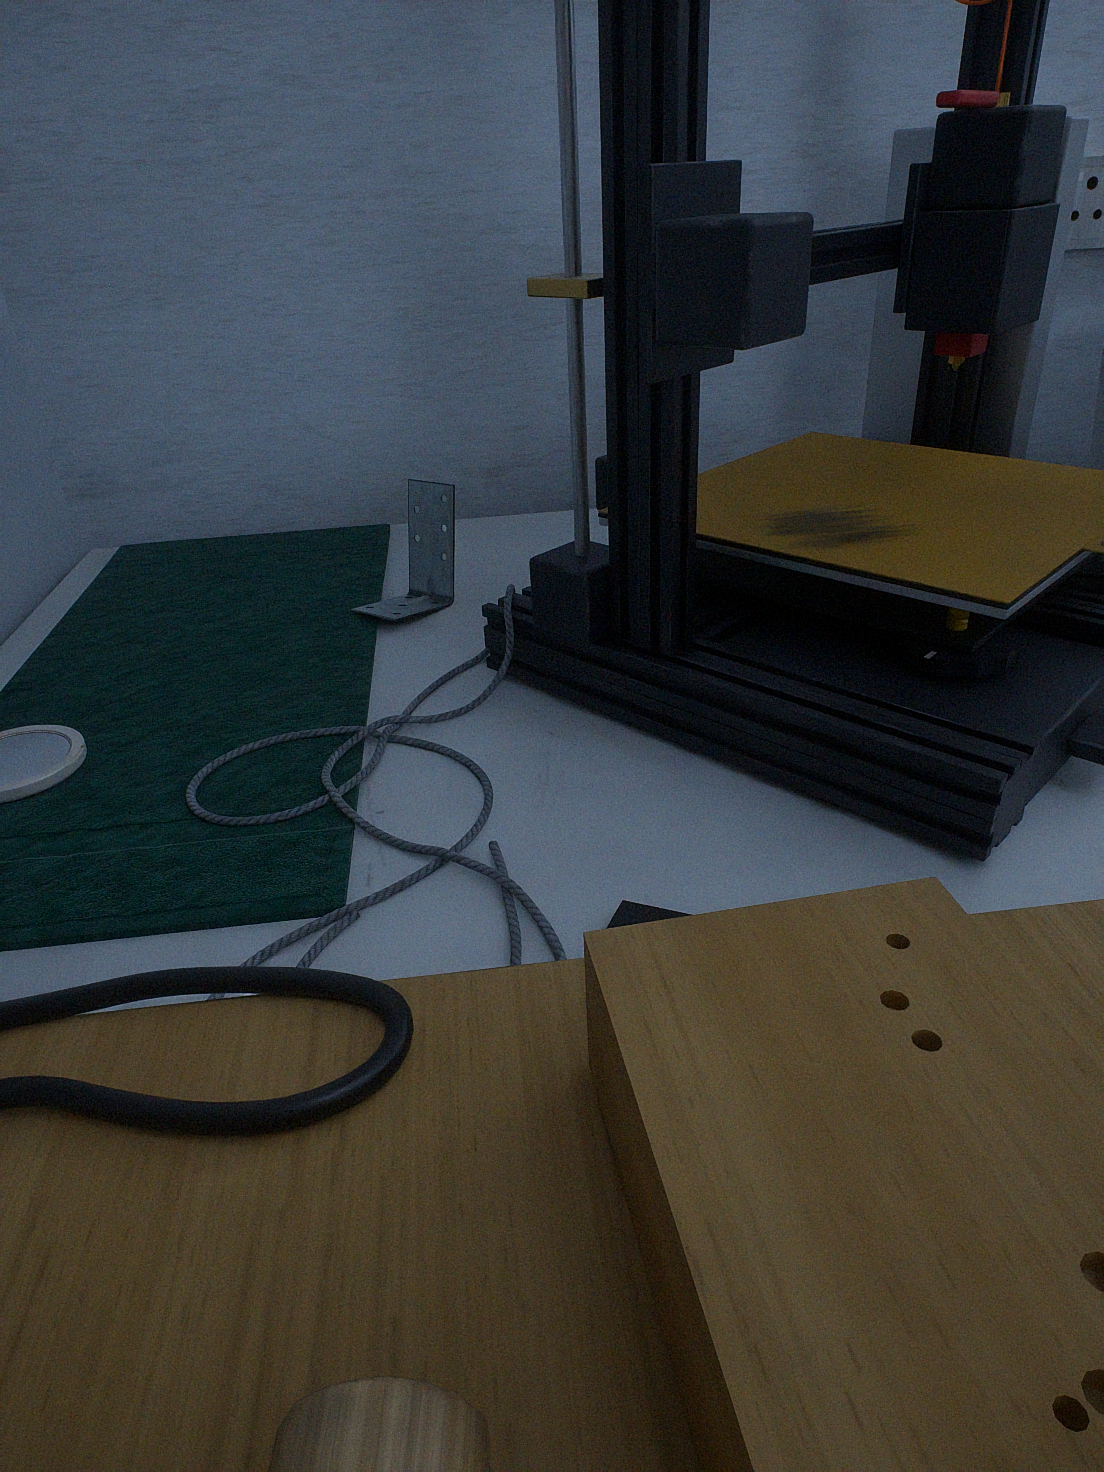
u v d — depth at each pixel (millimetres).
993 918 230
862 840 425
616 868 417
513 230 773
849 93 752
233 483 845
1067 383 882
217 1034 210
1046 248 477
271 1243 167
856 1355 114
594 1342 151
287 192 744
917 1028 157
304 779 485
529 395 836
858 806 433
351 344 801
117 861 432
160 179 731
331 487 856
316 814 457
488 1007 213
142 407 808
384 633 650
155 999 362
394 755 509
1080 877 397
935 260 469
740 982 167
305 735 519
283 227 755
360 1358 150
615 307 432
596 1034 181
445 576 685
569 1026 207
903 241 474
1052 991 209
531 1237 166
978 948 172
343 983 214
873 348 723
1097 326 860
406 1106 191
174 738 528
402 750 513
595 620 505
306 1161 181
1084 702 447
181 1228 171
